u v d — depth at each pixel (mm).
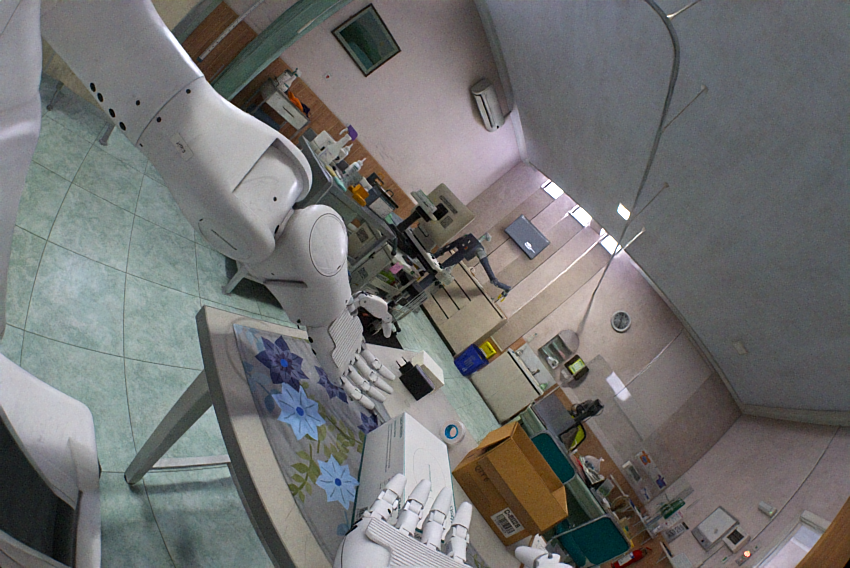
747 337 1970
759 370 1889
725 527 1270
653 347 3773
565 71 2325
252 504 226
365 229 2282
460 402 3382
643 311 3995
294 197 260
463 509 197
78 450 236
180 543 447
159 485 536
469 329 4598
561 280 4666
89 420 293
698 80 1152
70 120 772
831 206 589
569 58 2128
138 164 1254
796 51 365
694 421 3111
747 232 1478
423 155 4297
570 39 1915
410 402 663
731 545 977
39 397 207
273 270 279
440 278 2401
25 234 440
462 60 3326
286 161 241
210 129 176
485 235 4447
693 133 1503
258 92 2435
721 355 2623
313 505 267
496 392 4162
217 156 182
